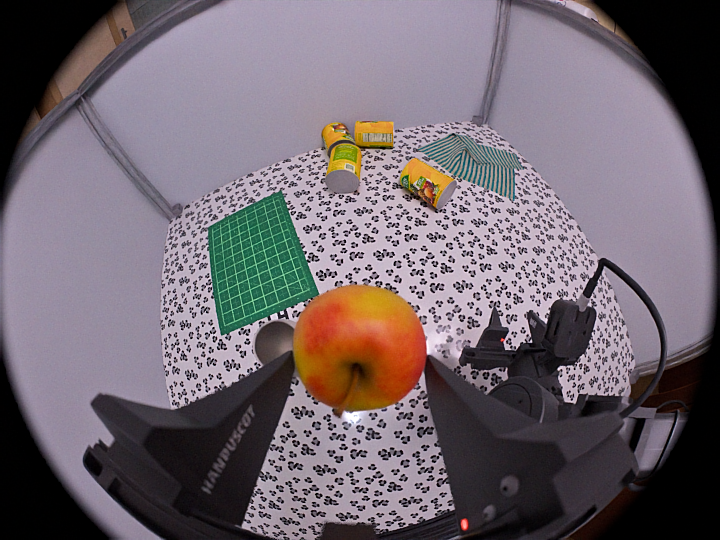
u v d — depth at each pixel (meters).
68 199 0.173
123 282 0.341
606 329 0.324
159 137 0.371
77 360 0.156
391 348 0.082
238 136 0.490
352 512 0.257
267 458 0.312
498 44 0.342
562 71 0.238
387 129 0.532
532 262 0.420
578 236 0.433
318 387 0.086
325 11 0.261
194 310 0.445
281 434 0.333
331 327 0.084
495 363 0.216
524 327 0.368
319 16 0.270
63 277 0.164
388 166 0.562
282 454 0.316
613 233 0.324
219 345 0.408
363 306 0.087
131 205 0.399
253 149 0.545
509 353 0.218
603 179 0.303
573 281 0.388
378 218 0.494
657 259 0.185
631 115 0.123
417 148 0.586
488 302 0.398
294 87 0.428
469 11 0.261
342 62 0.400
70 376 0.126
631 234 0.262
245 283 0.456
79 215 0.212
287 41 0.311
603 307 0.347
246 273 0.466
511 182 0.516
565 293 0.380
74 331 0.169
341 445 0.320
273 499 0.271
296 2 0.221
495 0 0.199
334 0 0.236
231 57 0.295
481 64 0.435
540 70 0.302
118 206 0.346
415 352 0.086
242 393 0.063
